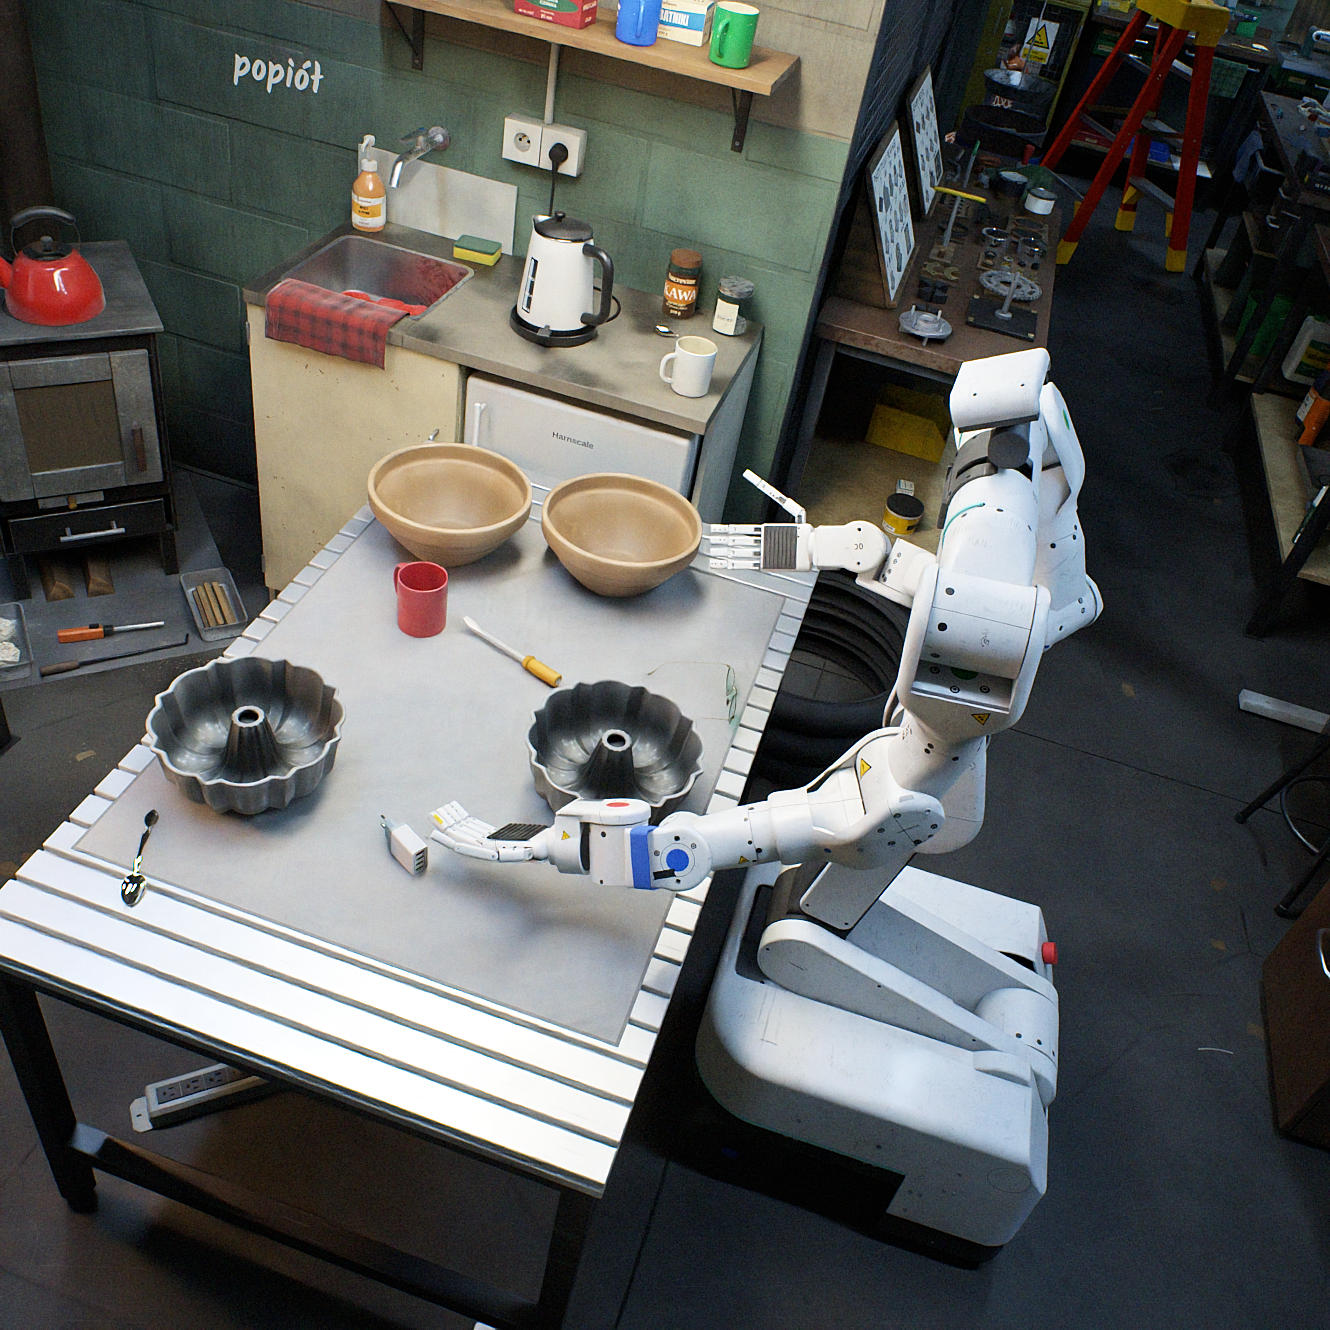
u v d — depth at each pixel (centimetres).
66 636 280.9
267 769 168.9
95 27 274.0
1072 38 694.6
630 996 153.7
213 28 266.4
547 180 265.6
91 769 255.6
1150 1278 208.4
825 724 271.3
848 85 237.1
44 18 276.1
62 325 256.3
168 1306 180.1
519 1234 197.1
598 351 248.0
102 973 144.0
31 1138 195.5
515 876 165.2
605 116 253.8
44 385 258.4
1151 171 731.7
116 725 266.0
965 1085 188.7
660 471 244.2
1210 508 423.0
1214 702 337.6
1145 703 332.2
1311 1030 231.7
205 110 278.4
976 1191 188.7
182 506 329.1
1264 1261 214.0
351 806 169.8
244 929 151.9
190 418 334.1
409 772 176.4
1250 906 280.1
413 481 220.4
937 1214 195.2
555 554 222.6
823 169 247.8
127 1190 191.9
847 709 272.8
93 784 252.6
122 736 263.9
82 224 306.5
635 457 243.9
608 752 173.1
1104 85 578.1
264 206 289.0
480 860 166.3
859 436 367.6
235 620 295.6
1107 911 271.9
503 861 150.8
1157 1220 216.9
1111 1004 252.2
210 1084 203.0
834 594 317.0
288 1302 183.4
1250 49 635.6
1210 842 294.3
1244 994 259.9
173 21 267.9
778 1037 189.9
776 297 266.7
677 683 200.8
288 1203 194.7
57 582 289.8
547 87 251.8
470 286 261.6
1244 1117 236.3
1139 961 262.3
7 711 263.9
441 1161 204.2
